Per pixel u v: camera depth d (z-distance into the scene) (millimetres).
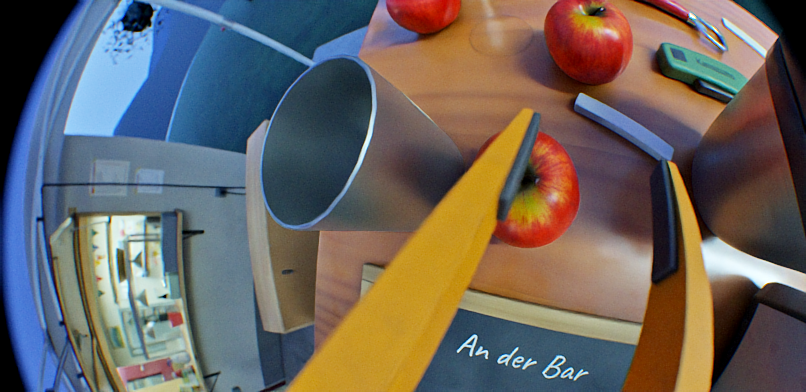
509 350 159
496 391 163
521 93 151
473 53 164
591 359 131
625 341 118
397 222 140
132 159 642
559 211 99
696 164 78
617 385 120
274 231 731
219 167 1245
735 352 55
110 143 459
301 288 792
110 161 495
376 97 77
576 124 135
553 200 97
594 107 118
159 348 2683
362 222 116
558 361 142
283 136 125
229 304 1495
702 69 58
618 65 86
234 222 1456
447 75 176
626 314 125
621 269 127
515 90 152
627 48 74
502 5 145
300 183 142
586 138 133
